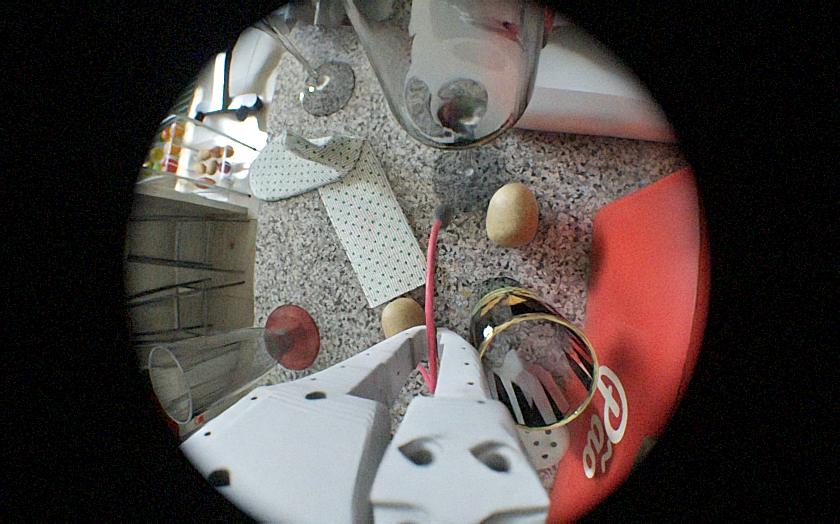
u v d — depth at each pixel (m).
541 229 0.221
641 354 0.127
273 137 0.282
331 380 0.070
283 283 0.283
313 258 0.273
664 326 0.110
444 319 0.243
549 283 0.221
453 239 0.239
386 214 0.248
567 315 0.218
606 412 0.154
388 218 0.248
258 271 0.291
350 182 0.257
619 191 0.205
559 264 0.219
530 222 0.183
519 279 0.227
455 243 0.239
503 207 0.185
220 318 1.459
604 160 0.207
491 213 0.197
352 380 0.070
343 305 0.267
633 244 0.145
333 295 0.269
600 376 0.170
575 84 0.178
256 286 0.292
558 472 0.214
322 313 0.273
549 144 0.217
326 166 0.257
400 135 0.247
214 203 1.169
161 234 1.198
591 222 0.211
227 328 1.448
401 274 0.246
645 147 0.197
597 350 0.180
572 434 0.202
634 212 0.144
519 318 0.093
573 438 0.198
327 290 0.271
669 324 0.107
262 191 0.282
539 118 0.194
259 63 1.355
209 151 1.284
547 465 0.135
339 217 0.260
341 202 0.260
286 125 0.277
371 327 0.261
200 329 1.440
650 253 0.127
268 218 0.286
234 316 1.431
